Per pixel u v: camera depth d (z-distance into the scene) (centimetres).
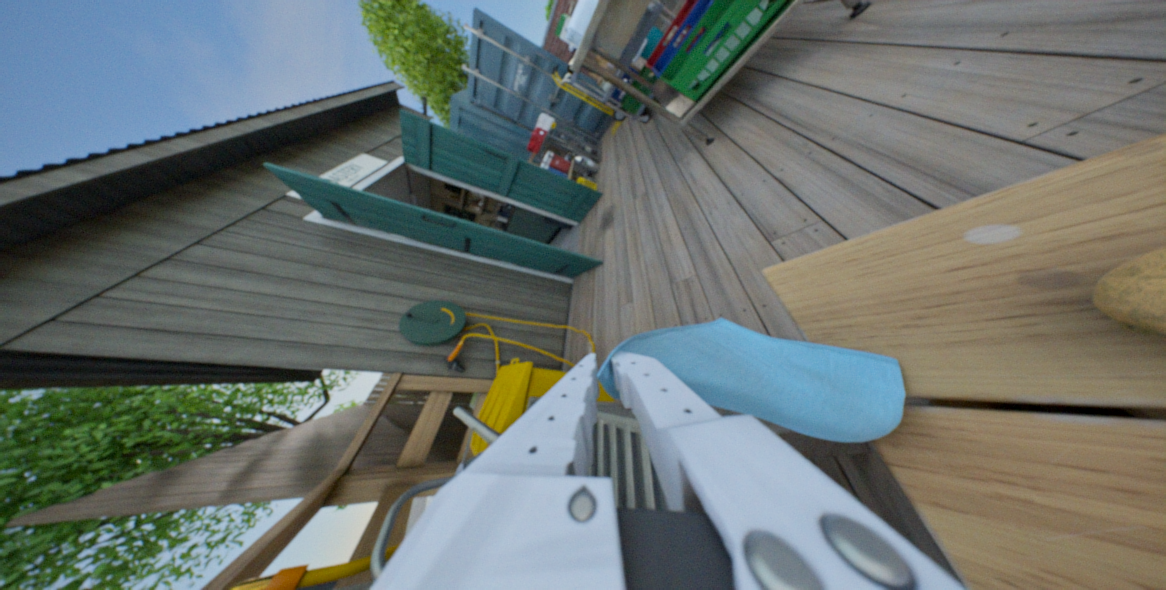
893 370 11.2
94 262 104.1
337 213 153.2
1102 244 8.5
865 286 13.3
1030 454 8.1
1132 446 7.0
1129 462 7.0
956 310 10.5
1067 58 42.0
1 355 103.6
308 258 142.1
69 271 99.6
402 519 75.4
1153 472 6.7
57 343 88.8
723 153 112.7
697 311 89.1
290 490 100.2
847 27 82.4
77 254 103.3
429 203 405.2
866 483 42.3
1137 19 37.9
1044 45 44.7
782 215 75.5
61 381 105.3
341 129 215.5
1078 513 7.3
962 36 55.3
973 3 56.0
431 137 205.2
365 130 228.4
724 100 129.9
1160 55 35.2
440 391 133.6
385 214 146.7
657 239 132.0
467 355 148.2
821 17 94.2
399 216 147.1
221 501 89.7
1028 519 7.8
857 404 10.5
